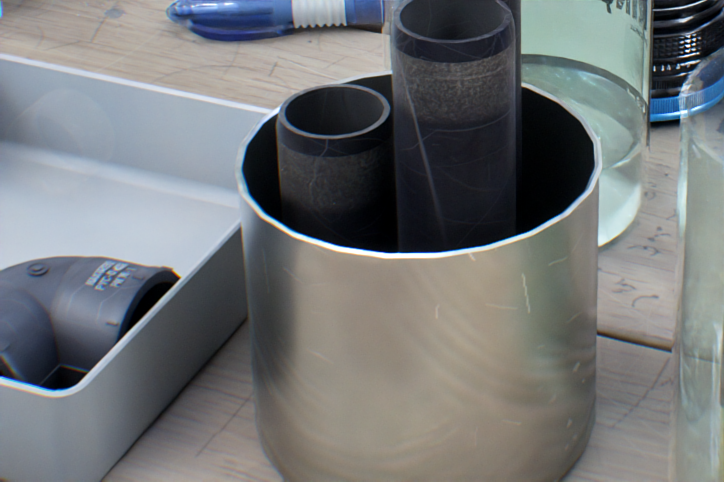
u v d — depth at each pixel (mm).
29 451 572
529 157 616
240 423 610
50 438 566
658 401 620
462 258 531
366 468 562
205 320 624
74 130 730
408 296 534
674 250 693
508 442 564
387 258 528
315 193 561
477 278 535
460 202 537
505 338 548
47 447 568
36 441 569
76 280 599
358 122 583
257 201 589
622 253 691
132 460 595
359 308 538
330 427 560
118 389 581
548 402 568
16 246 688
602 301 667
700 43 751
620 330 653
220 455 597
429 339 540
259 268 558
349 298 537
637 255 690
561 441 579
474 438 558
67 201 713
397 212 555
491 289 538
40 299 596
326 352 549
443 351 542
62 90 725
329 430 561
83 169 731
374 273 532
